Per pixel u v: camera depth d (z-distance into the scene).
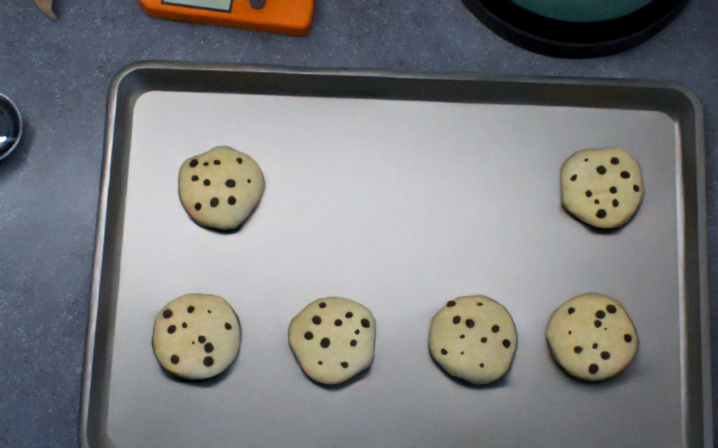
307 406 0.994
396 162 1.043
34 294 1.017
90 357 0.986
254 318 1.011
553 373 1.000
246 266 1.021
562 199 1.028
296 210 1.033
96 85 1.061
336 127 1.050
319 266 1.021
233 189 1.018
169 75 1.050
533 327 1.009
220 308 0.997
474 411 0.993
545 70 1.064
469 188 1.037
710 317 1.013
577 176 1.024
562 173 1.030
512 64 1.066
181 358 0.987
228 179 1.019
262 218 1.031
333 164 1.042
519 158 1.044
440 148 1.046
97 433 0.985
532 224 1.030
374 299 1.015
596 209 1.017
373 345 0.998
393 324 1.010
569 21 1.039
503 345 0.990
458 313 0.996
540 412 0.993
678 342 1.007
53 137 1.049
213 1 1.061
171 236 1.027
